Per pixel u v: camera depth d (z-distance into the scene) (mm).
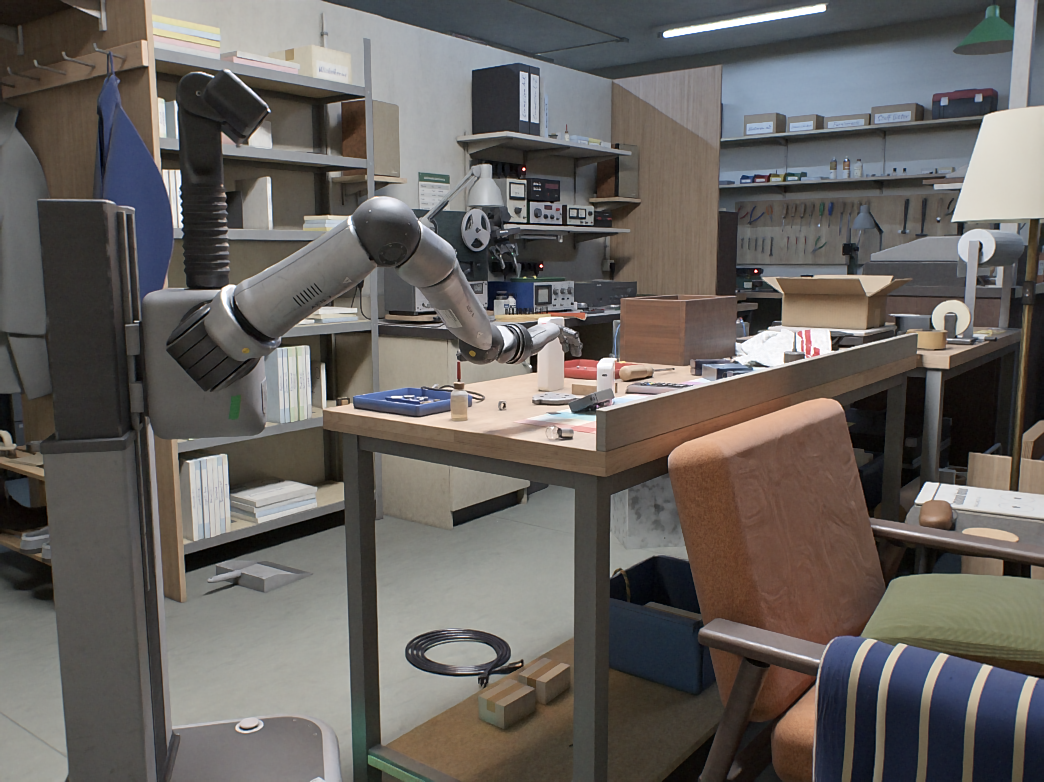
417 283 1235
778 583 1406
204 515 3136
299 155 3317
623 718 1880
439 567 3208
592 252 5428
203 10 3312
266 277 1181
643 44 7172
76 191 2983
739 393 1658
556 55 7558
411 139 4184
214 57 3027
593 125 5320
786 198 7210
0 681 2358
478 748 1767
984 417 3585
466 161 4469
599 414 1314
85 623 1281
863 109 6776
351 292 3982
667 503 3398
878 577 1726
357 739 1755
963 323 2835
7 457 3128
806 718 1326
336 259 1161
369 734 1747
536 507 3965
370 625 1723
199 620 2749
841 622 1558
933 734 1087
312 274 1167
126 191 2654
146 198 2688
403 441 1569
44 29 2987
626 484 1409
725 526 1345
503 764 1712
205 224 1336
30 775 1931
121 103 2759
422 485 3699
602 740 1420
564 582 3057
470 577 3107
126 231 1345
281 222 3661
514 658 2483
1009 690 1060
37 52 3032
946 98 6220
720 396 1597
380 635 2636
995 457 2655
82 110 2901
